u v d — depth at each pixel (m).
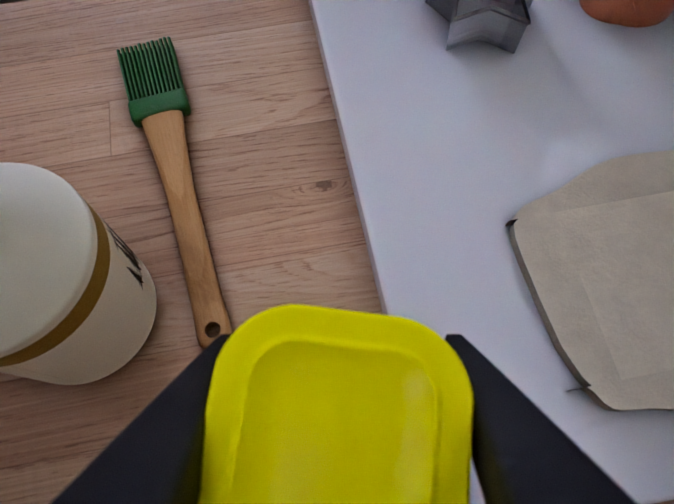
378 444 0.098
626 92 0.292
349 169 0.291
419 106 0.290
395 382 0.101
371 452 0.097
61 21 0.345
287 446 0.098
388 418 0.099
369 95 0.294
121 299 0.217
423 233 0.261
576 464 0.085
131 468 0.086
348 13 0.317
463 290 0.249
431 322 0.244
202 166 0.301
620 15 0.305
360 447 0.098
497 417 0.097
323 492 0.095
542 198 0.260
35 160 0.304
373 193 0.270
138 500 0.079
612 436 0.224
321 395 0.101
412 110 0.290
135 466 0.086
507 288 0.249
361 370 0.102
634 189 0.261
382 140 0.282
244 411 0.100
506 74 0.298
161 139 0.297
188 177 0.289
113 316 0.214
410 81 0.297
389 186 0.272
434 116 0.288
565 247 0.250
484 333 0.241
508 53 0.304
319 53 0.332
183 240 0.274
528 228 0.254
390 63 0.302
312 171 0.299
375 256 0.258
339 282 0.273
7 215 0.167
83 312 0.191
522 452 0.088
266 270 0.276
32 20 0.346
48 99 0.321
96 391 0.254
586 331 0.234
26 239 0.170
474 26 0.295
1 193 0.170
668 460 0.220
